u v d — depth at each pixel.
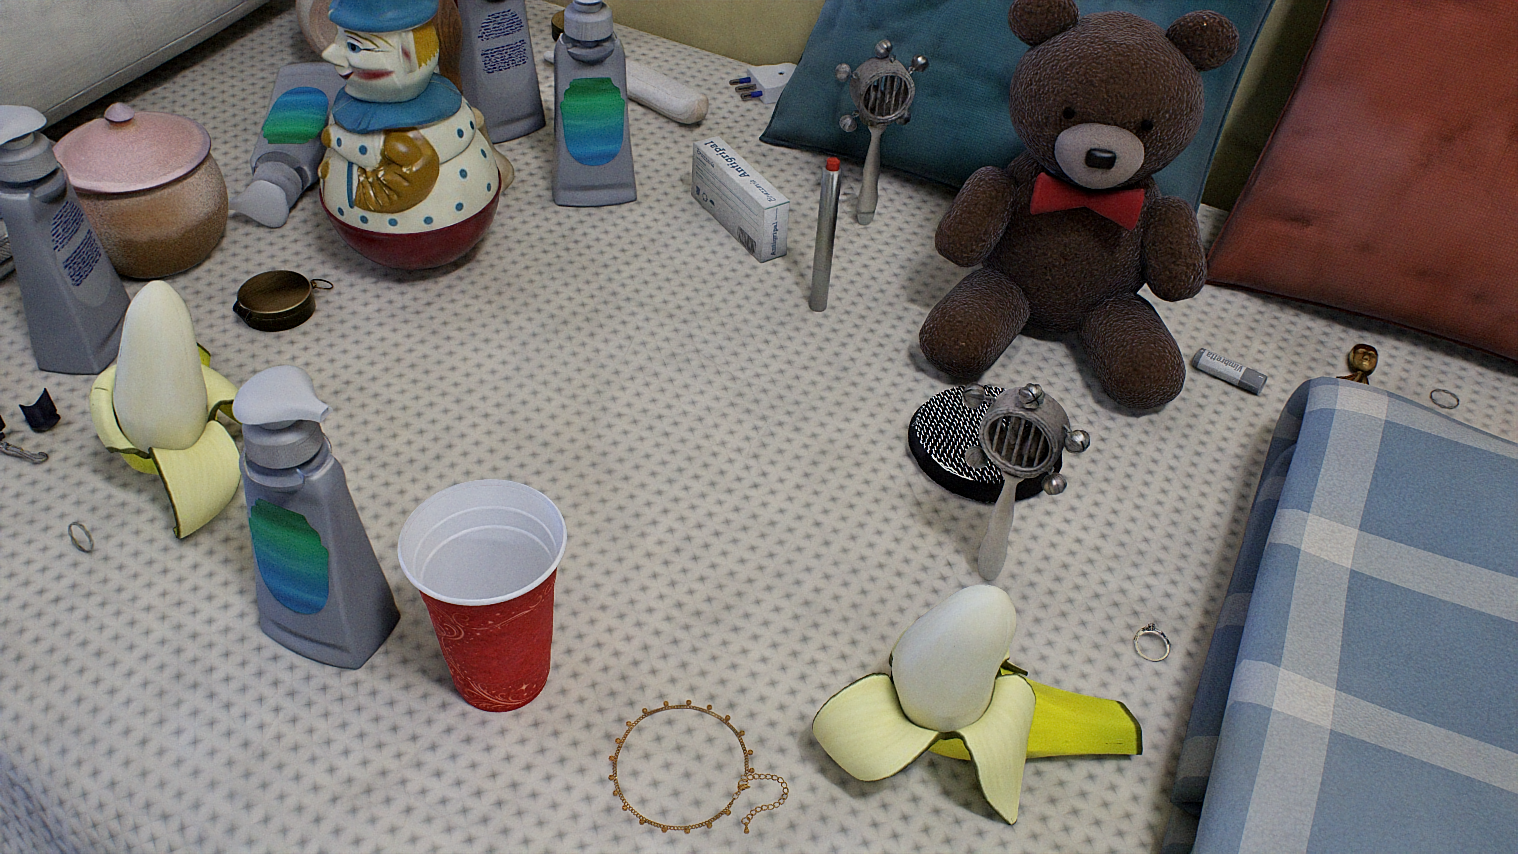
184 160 0.899
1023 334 0.950
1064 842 0.652
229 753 0.663
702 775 0.669
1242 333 0.965
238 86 1.150
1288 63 1.090
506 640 0.641
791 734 0.690
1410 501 0.704
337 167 0.894
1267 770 0.592
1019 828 0.657
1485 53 0.851
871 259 1.008
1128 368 0.858
